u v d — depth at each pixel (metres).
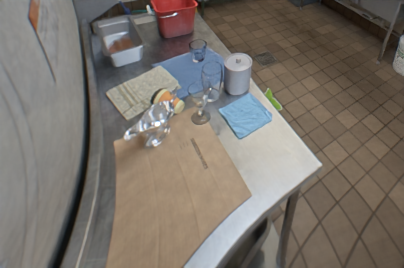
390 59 3.058
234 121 1.027
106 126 0.943
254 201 0.789
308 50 2.993
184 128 0.969
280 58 2.795
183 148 0.900
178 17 1.407
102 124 0.940
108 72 1.162
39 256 0.564
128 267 0.694
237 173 0.851
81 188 0.808
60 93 0.587
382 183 1.754
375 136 2.084
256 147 0.948
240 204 0.775
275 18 3.539
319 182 1.705
